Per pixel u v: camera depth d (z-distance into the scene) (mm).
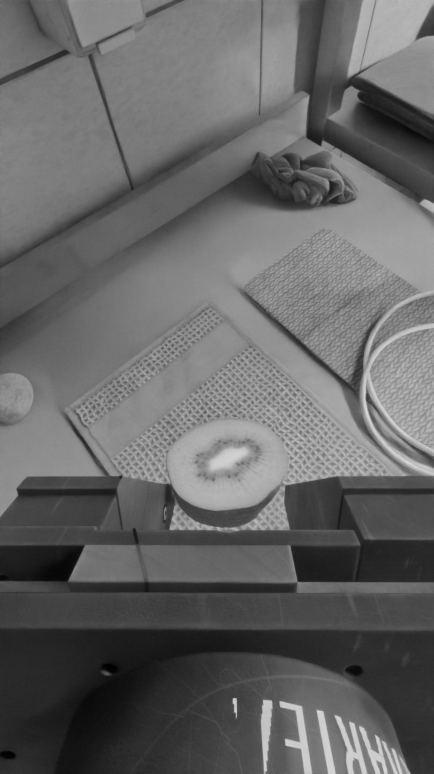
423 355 337
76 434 332
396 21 501
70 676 59
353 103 486
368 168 722
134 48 318
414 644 55
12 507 84
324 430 314
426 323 351
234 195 455
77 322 386
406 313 358
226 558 66
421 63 467
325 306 368
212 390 338
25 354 373
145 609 57
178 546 68
